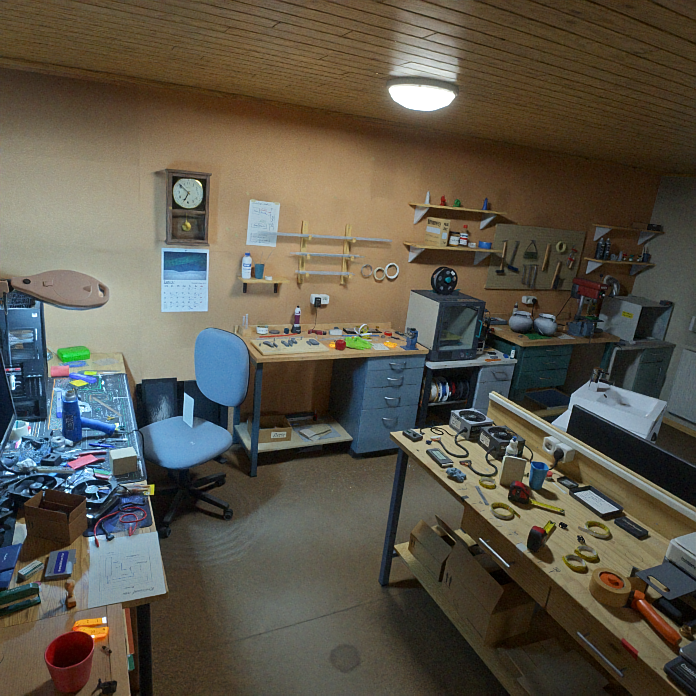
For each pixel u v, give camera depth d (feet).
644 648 4.460
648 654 4.401
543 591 5.442
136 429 7.905
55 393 8.848
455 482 6.814
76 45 7.308
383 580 8.685
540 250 15.394
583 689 6.270
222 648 7.220
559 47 5.055
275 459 12.295
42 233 9.836
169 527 9.557
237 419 12.595
